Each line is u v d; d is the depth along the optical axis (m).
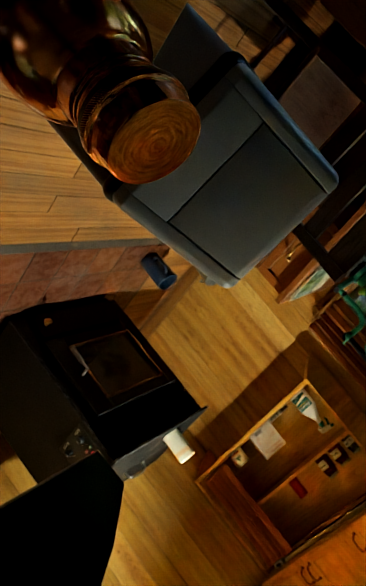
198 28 0.813
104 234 2.018
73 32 0.205
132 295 2.633
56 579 0.074
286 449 2.834
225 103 0.807
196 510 2.777
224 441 3.036
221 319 2.881
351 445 2.518
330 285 2.437
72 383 1.936
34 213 1.639
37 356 1.936
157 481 2.732
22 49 0.204
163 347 3.110
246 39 1.681
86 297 2.309
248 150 0.855
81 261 2.040
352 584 2.454
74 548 0.079
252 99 0.816
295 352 2.706
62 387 1.918
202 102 0.809
